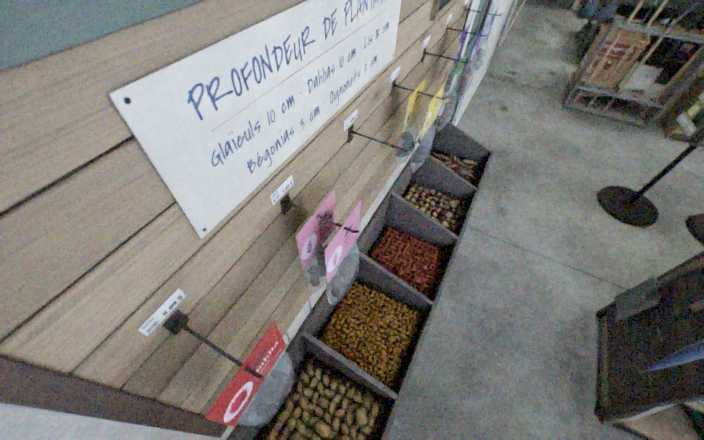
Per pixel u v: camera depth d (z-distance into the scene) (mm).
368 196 1184
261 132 460
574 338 1976
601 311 2038
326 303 1249
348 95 674
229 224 483
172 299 434
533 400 1744
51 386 316
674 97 3461
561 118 3641
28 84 217
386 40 741
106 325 353
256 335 750
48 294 284
